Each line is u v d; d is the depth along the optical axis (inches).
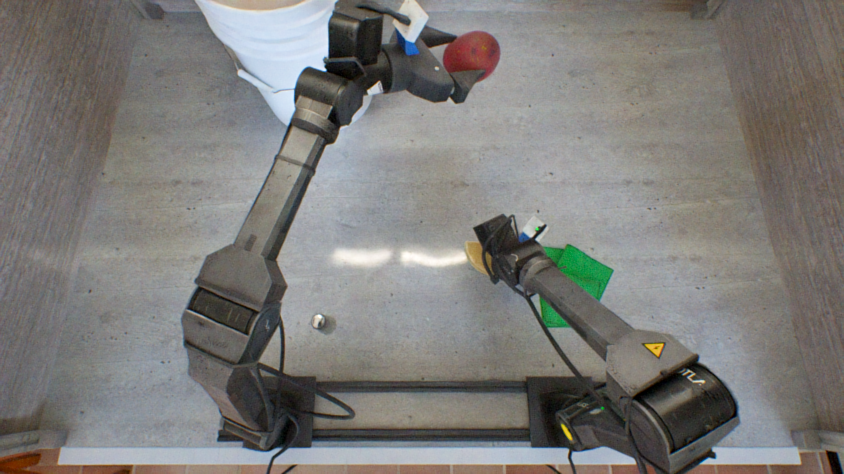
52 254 31.95
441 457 30.31
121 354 32.35
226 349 17.01
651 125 38.39
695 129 38.26
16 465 55.77
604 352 17.23
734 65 39.16
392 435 30.03
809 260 31.60
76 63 34.18
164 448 30.49
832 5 29.83
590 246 34.94
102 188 36.52
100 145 36.74
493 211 35.87
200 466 59.04
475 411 31.12
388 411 31.12
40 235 30.94
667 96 39.32
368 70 20.20
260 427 23.18
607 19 42.03
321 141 18.17
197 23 41.89
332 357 32.28
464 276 34.18
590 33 41.51
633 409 15.14
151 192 36.41
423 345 32.55
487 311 33.33
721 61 40.51
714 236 35.20
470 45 23.58
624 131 38.20
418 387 31.00
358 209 35.93
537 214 35.79
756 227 35.44
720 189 36.48
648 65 40.37
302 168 17.76
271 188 17.59
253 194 36.35
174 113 38.78
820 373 30.73
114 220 35.63
